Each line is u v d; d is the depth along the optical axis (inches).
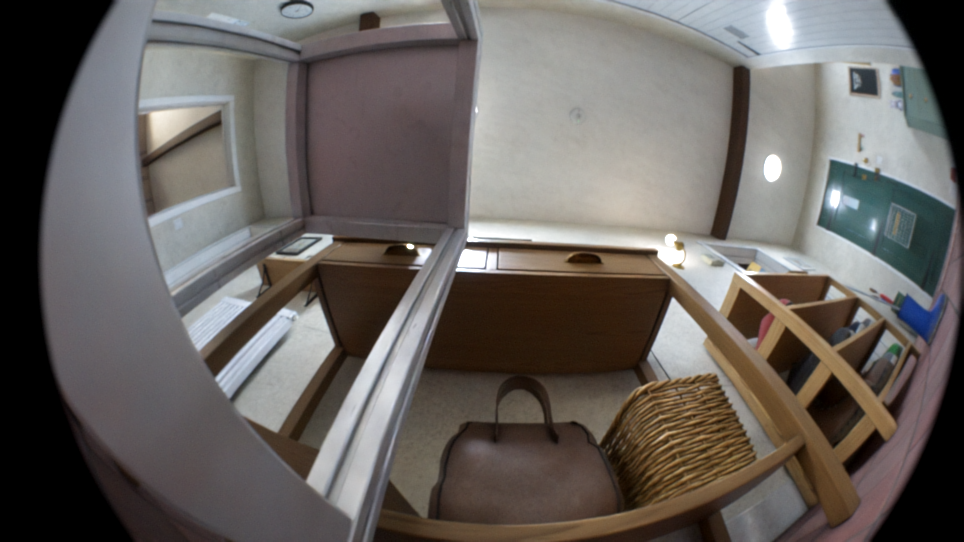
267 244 16.10
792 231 86.31
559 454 12.42
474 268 23.17
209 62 38.24
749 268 33.31
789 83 56.82
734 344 13.48
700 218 86.68
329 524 2.52
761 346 20.20
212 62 39.55
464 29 13.57
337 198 21.27
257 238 15.62
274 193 84.00
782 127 66.59
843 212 53.27
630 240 74.80
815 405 12.05
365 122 18.62
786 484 9.45
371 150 19.62
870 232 37.42
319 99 17.47
